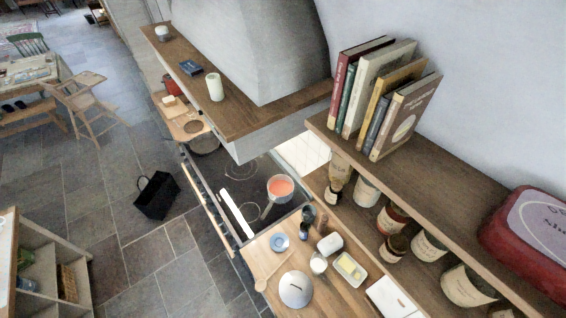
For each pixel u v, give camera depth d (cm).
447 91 63.6
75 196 270.0
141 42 214.8
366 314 117.3
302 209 148.2
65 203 264.1
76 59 495.2
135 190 275.1
